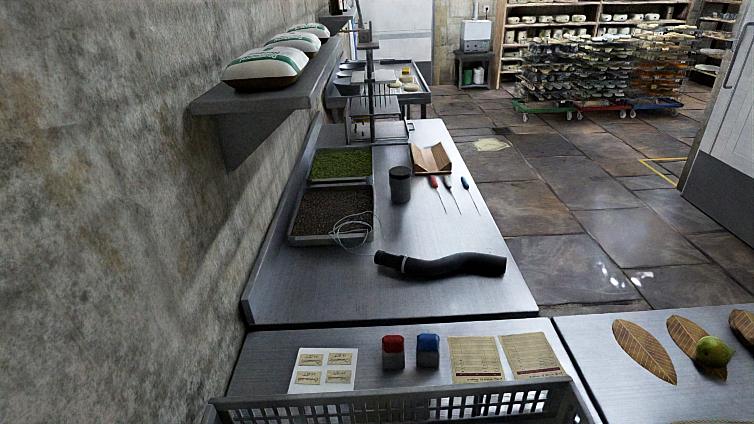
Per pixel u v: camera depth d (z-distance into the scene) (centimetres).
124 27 51.9
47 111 38.6
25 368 34.6
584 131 439.2
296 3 174.9
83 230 43.1
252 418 64.2
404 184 134.3
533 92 482.8
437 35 617.6
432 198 140.2
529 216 289.6
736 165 250.4
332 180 147.6
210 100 68.3
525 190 324.7
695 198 287.5
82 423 41.0
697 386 71.6
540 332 85.3
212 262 76.9
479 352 81.6
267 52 77.1
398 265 102.9
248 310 89.2
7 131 34.0
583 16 573.0
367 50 165.0
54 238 39.0
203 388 69.9
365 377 77.9
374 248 115.6
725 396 69.4
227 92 73.0
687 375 73.8
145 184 55.7
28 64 36.4
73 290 41.2
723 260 234.7
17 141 35.0
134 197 53.0
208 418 59.1
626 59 445.5
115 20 50.0
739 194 249.2
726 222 260.5
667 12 585.6
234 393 75.9
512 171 357.1
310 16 214.2
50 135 38.9
